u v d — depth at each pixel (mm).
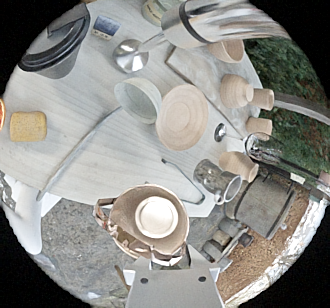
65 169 268
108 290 1711
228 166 491
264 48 528
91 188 314
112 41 233
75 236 1114
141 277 85
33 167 224
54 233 977
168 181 438
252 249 2493
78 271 1240
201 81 364
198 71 349
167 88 337
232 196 433
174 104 353
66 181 275
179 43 127
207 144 481
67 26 76
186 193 505
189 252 145
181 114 374
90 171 301
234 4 50
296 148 1220
